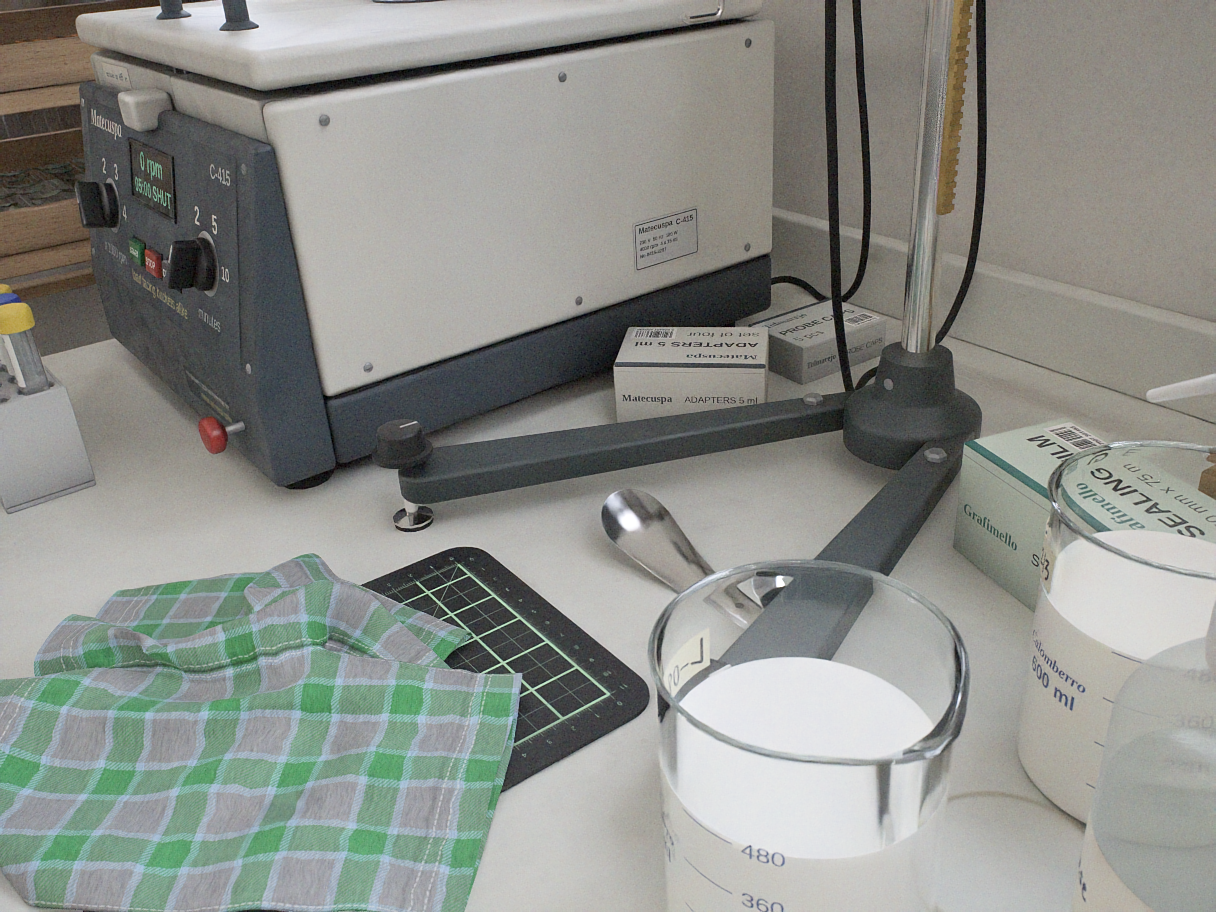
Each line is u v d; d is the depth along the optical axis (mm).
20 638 565
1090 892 306
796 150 965
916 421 624
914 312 617
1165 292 733
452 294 684
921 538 600
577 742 470
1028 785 438
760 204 825
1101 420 710
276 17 713
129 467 730
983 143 754
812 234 929
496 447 642
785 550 597
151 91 694
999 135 797
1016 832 417
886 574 527
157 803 448
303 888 400
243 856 416
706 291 821
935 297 613
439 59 626
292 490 689
